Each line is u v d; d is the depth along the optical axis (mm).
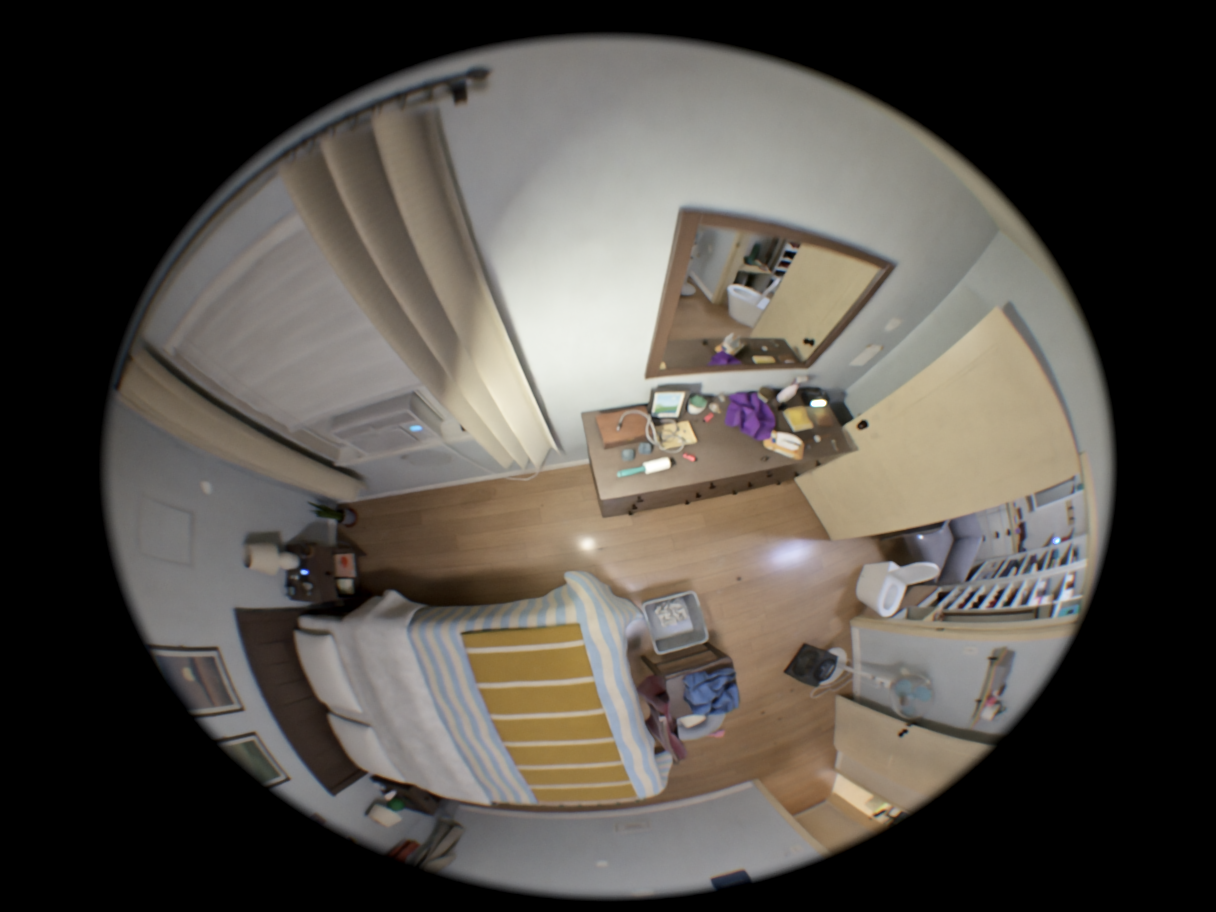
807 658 1487
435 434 1264
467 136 191
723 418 1405
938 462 922
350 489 1385
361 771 555
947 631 768
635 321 869
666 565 1916
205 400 394
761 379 1362
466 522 1990
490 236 473
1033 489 367
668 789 1125
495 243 496
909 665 965
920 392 895
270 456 803
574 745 927
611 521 2022
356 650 1055
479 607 1429
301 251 293
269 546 1013
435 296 521
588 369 1090
